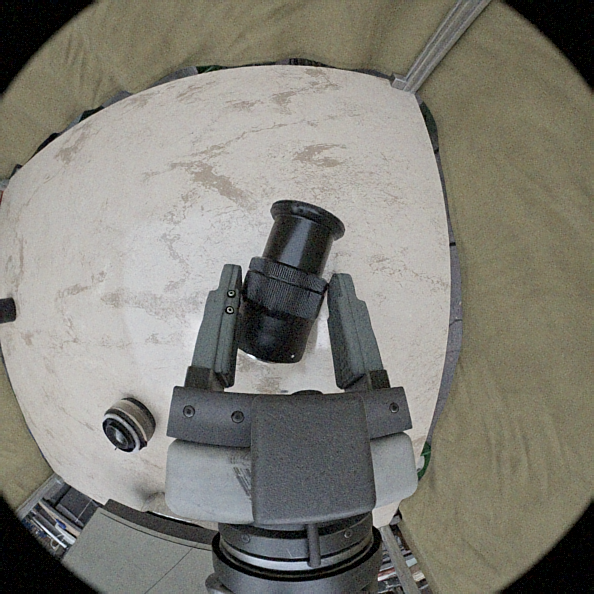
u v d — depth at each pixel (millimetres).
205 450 52
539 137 60
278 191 181
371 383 86
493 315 156
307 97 174
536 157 70
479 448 137
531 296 107
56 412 171
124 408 158
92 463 183
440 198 194
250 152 176
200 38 107
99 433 182
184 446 51
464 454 152
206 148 171
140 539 93
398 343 202
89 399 178
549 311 88
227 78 162
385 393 75
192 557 96
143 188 168
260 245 184
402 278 197
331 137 180
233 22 90
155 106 157
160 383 185
